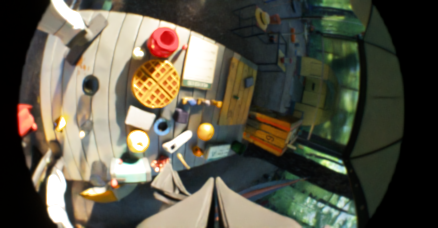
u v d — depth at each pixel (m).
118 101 0.328
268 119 1.044
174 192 0.203
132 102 0.364
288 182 1.307
